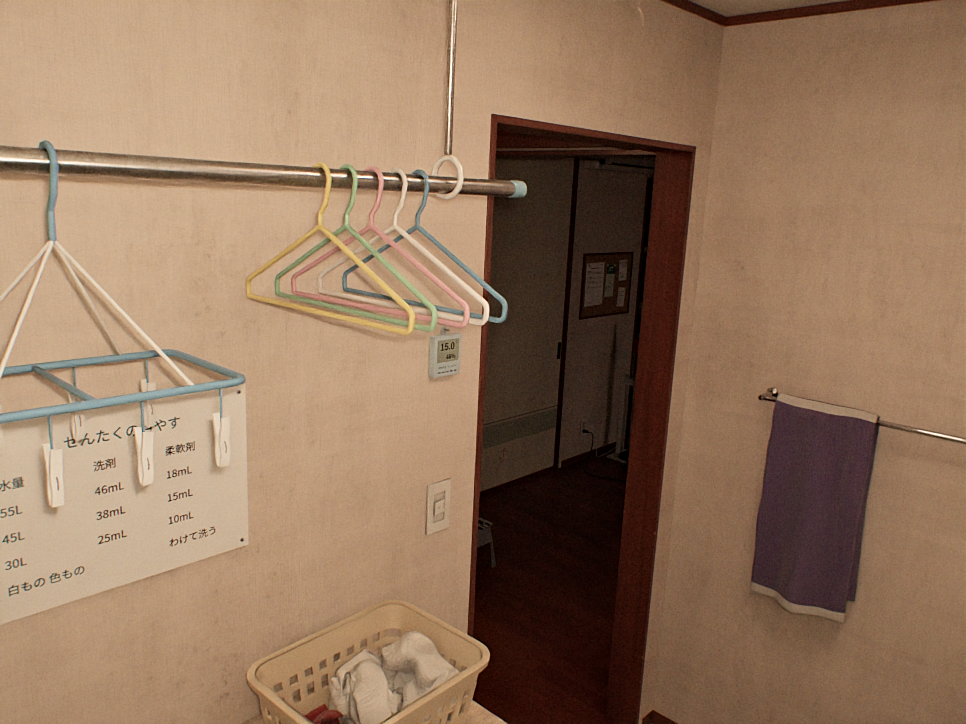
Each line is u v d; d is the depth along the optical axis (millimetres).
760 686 2452
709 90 2280
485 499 4724
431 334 1622
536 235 4730
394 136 1458
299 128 1308
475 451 1793
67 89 1040
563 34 1759
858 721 2247
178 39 1135
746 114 2260
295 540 1457
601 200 5144
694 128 2256
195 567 1311
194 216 1201
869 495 2149
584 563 3950
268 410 1362
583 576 3813
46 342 1077
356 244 1438
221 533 1327
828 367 2184
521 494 4830
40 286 1059
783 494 2218
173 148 1158
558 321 5050
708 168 2359
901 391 2059
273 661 1389
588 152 2657
